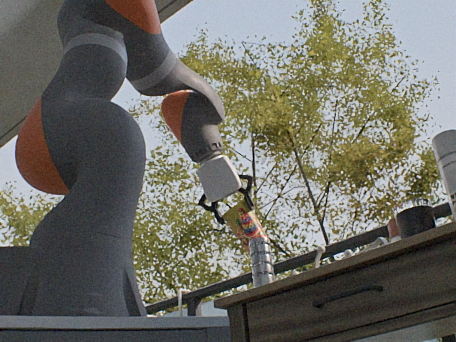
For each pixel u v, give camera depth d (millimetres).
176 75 1314
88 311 715
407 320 915
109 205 838
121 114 918
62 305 714
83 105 910
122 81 1076
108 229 821
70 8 1152
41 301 722
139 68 1261
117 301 752
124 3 1144
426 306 899
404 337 1170
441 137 1000
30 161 895
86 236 795
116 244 822
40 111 929
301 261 1693
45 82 3229
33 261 780
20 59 3017
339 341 989
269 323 1104
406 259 952
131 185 884
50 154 882
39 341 602
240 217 1387
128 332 638
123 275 803
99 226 813
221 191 1400
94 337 623
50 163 886
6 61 3017
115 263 799
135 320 646
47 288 736
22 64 3057
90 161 864
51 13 2730
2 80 3163
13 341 593
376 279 979
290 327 1067
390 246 956
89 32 1047
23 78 3170
